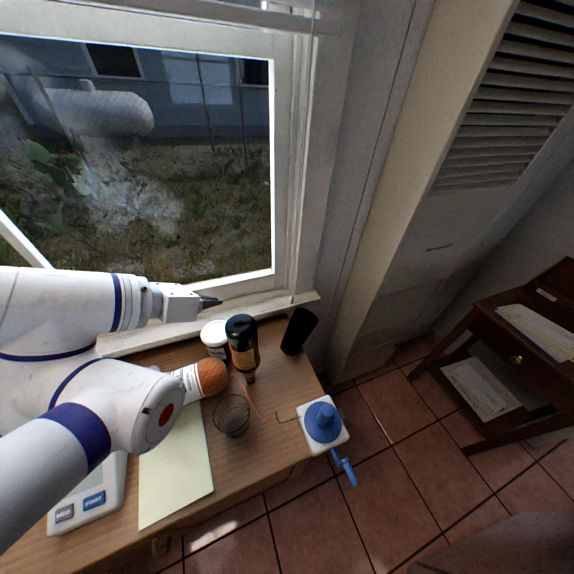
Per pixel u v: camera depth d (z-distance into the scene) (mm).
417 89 456
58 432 224
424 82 441
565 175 902
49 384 288
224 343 609
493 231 1043
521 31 350
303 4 307
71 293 303
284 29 311
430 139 455
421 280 785
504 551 719
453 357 1363
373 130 512
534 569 581
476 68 362
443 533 964
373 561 896
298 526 952
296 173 523
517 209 989
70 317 303
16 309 265
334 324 1069
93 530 424
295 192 553
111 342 616
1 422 294
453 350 1531
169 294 403
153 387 295
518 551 691
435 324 1632
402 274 708
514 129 489
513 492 1076
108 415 263
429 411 1317
